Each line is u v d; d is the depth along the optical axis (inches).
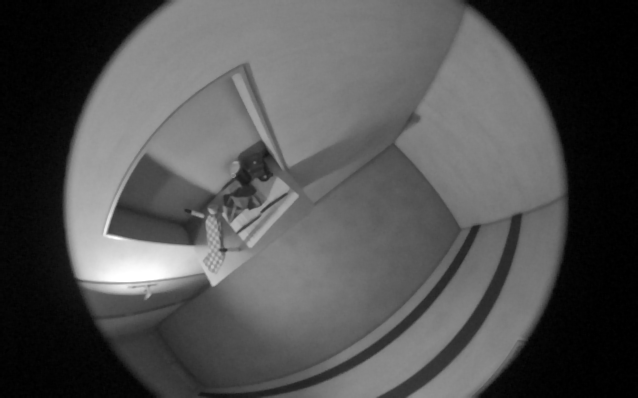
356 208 61.01
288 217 24.32
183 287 35.29
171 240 17.92
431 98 35.51
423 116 43.94
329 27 7.85
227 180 25.22
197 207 24.03
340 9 5.90
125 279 10.06
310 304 51.90
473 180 38.78
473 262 33.97
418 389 10.07
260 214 24.49
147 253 13.53
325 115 20.69
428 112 40.77
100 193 3.60
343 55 12.02
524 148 11.75
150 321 30.22
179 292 35.71
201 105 11.65
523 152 12.72
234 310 50.70
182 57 4.02
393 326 41.88
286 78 11.62
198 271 34.06
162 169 13.13
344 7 5.69
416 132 52.23
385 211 60.41
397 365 22.94
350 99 20.54
